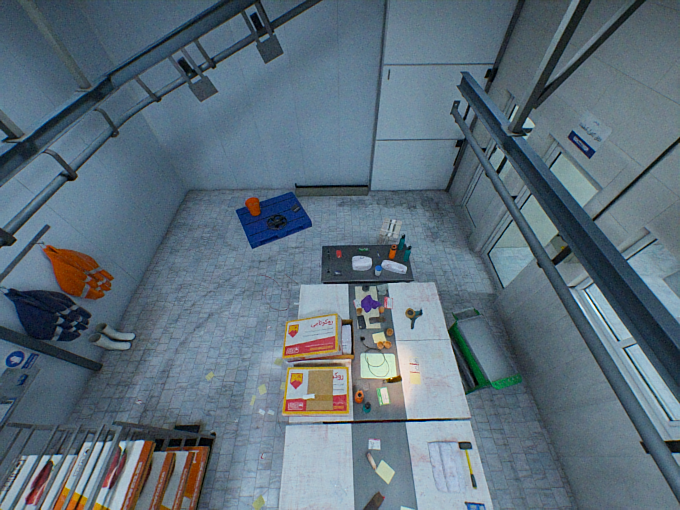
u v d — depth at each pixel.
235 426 3.124
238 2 2.324
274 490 2.778
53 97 3.057
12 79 2.674
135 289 4.229
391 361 2.753
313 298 3.204
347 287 3.297
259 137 4.868
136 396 3.317
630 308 1.084
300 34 3.695
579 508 2.679
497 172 2.076
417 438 2.353
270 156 5.179
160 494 1.896
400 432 2.380
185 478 2.167
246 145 4.986
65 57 2.033
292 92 4.280
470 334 3.060
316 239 4.902
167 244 4.829
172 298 4.156
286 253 4.702
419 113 4.441
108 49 3.772
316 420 2.436
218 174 5.479
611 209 2.311
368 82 4.190
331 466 2.234
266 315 3.981
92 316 3.488
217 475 2.852
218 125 4.675
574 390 2.713
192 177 5.523
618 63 2.232
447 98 4.263
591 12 2.459
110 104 3.825
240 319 3.942
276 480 2.827
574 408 2.717
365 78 4.145
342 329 2.871
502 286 4.131
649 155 2.021
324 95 4.327
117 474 1.672
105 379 3.437
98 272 3.397
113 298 3.816
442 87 4.133
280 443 3.024
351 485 2.161
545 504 2.712
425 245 4.814
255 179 5.598
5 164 1.671
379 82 4.077
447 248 4.771
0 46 2.583
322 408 2.344
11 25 2.673
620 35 2.212
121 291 3.958
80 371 3.314
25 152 1.780
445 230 5.040
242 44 2.527
